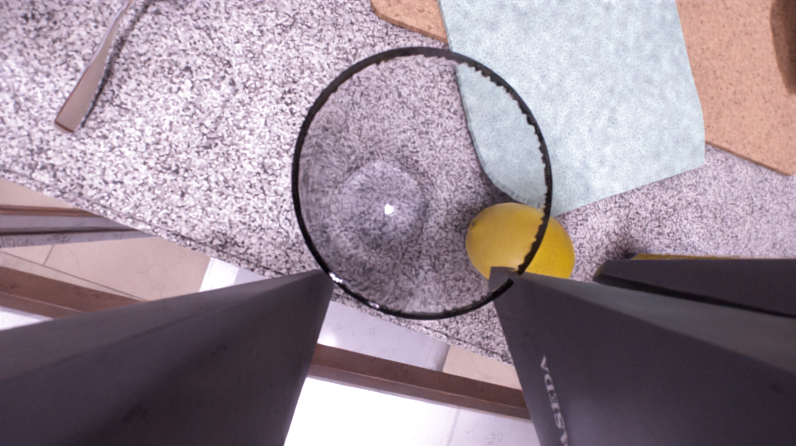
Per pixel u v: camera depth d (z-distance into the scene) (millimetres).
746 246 238
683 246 222
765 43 236
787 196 249
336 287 165
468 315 183
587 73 191
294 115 160
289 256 160
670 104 207
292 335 70
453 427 189
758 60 234
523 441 200
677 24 209
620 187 204
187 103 148
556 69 186
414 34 175
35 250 849
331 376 176
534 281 66
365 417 176
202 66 150
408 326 175
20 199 840
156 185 146
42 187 135
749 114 232
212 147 151
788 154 242
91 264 881
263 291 58
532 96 186
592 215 203
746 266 55
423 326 178
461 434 190
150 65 145
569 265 140
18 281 168
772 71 238
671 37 208
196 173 150
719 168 230
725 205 232
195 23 149
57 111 136
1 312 137
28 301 150
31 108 134
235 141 153
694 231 225
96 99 140
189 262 939
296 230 160
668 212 219
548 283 63
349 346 806
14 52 132
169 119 147
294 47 160
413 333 846
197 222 150
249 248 155
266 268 158
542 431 61
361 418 176
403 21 168
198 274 945
